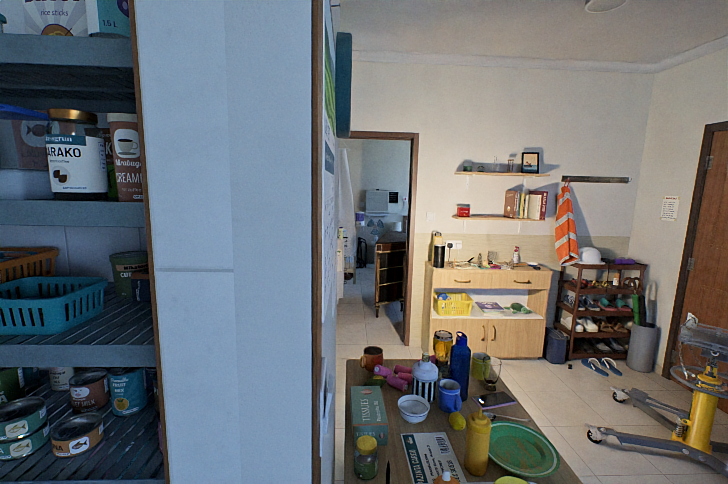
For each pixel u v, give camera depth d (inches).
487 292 132.18
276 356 13.70
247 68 11.96
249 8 11.66
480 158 124.69
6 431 26.56
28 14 29.55
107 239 37.73
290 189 12.69
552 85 121.77
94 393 32.81
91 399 32.69
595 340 132.18
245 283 13.17
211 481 14.45
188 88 11.97
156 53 11.75
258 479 14.54
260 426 14.16
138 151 24.60
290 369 13.82
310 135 12.41
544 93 122.08
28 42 20.35
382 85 119.13
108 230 37.58
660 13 86.50
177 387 13.72
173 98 12.00
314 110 12.28
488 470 40.81
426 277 127.00
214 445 14.20
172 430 14.00
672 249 114.81
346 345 134.32
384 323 156.65
